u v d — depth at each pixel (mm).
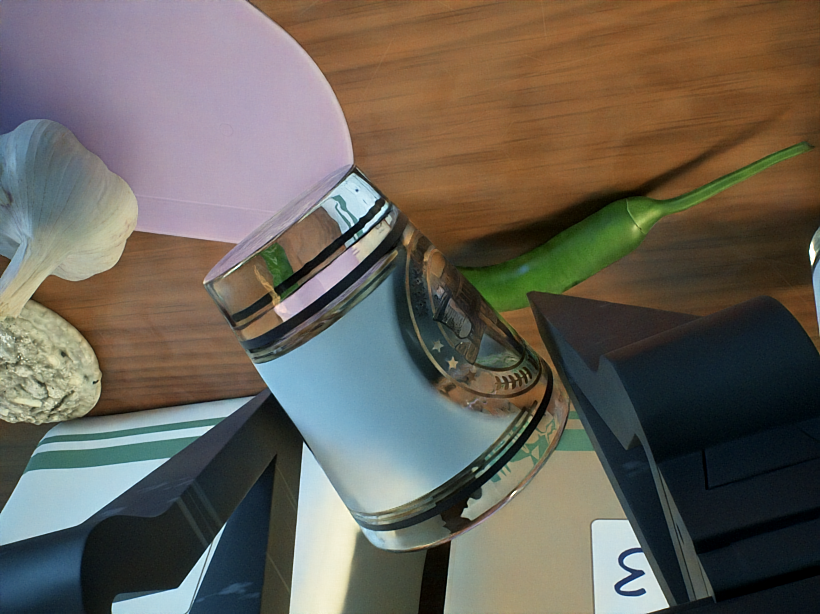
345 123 289
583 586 300
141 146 305
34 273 279
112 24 273
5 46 283
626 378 87
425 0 256
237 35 270
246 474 140
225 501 131
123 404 420
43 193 278
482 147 290
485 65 268
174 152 305
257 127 293
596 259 292
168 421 404
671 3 247
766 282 314
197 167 309
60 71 288
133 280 357
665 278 319
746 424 83
